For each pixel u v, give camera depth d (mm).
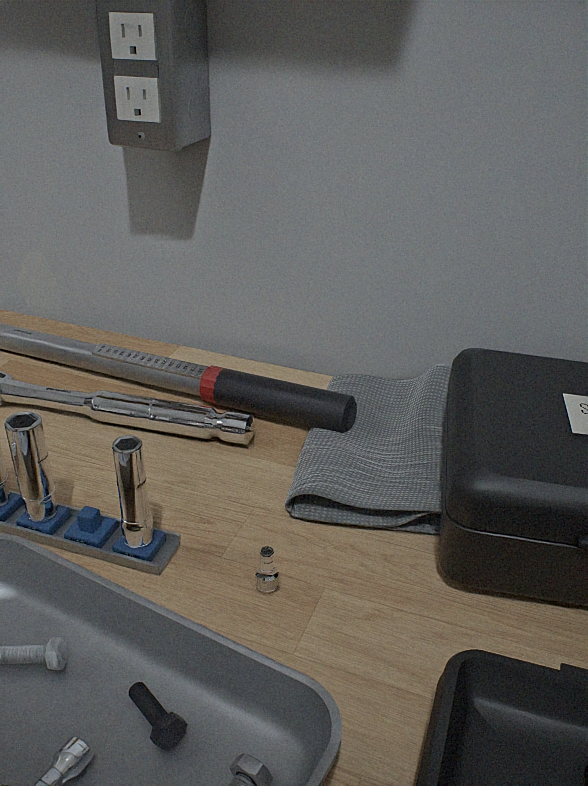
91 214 593
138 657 315
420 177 481
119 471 348
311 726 276
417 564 381
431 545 394
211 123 516
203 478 442
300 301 561
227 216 548
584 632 342
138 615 312
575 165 441
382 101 466
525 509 322
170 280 596
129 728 286
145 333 633
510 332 509
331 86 473
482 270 495
